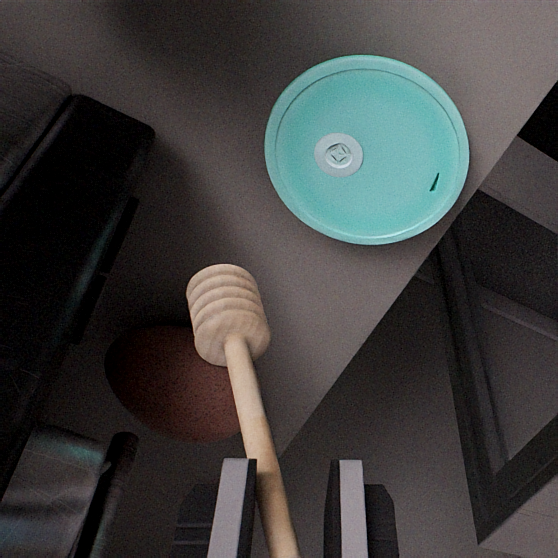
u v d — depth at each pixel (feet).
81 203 0.705
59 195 0.694
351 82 0.874
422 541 2.986
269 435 0.525
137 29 0.848
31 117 0.744
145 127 0.869
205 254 1.087
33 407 0.535
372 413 3.365
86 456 0.644
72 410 1.264
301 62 0.911
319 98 0.881
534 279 5.079
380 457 3.186
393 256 1.155
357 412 3.303
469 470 2.103
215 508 0.421
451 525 3.165
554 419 1.851
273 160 0.925
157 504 1.498
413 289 4.451
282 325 1.214
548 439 1.842
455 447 3.582
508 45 0.944
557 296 5.239
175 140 0.952
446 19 0.906
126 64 0.874
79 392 1.237
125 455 1.018
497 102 0.999
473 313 2.618
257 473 0.493
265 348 0.627
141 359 1.045
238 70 0.903
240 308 0.607
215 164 0.987
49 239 0.646
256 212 1.052
